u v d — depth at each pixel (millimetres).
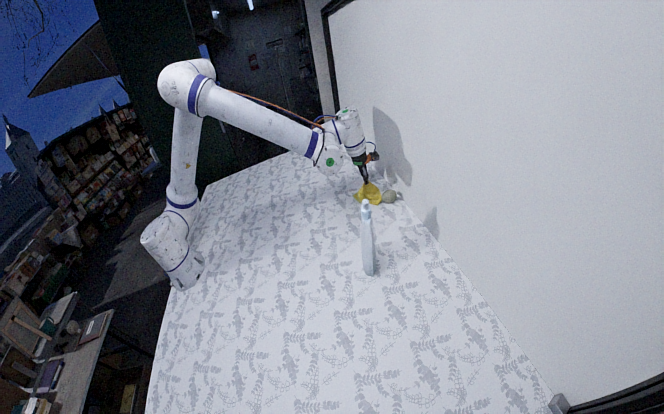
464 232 574
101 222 2544
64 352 423
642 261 121
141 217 2750
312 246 832
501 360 394
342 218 926
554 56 206
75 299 692
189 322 617
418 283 631
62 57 624
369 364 480
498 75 326
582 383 209
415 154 738
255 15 3290
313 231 895
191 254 768
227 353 533
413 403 388
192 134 633
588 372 199
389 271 688
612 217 169
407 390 413
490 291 500
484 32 317
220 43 3278
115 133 3309
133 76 963
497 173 404
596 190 191
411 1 476
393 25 598
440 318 531
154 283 1632
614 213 165
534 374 335
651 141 98
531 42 235
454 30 387
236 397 435
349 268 726
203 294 710
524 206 347
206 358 519
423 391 402
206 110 491
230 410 408
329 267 743
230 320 621
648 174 108
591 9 124
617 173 153
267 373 487
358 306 614
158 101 1136
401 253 733
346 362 494
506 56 293
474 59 368
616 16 97
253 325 604
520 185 348
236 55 3532
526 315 373
